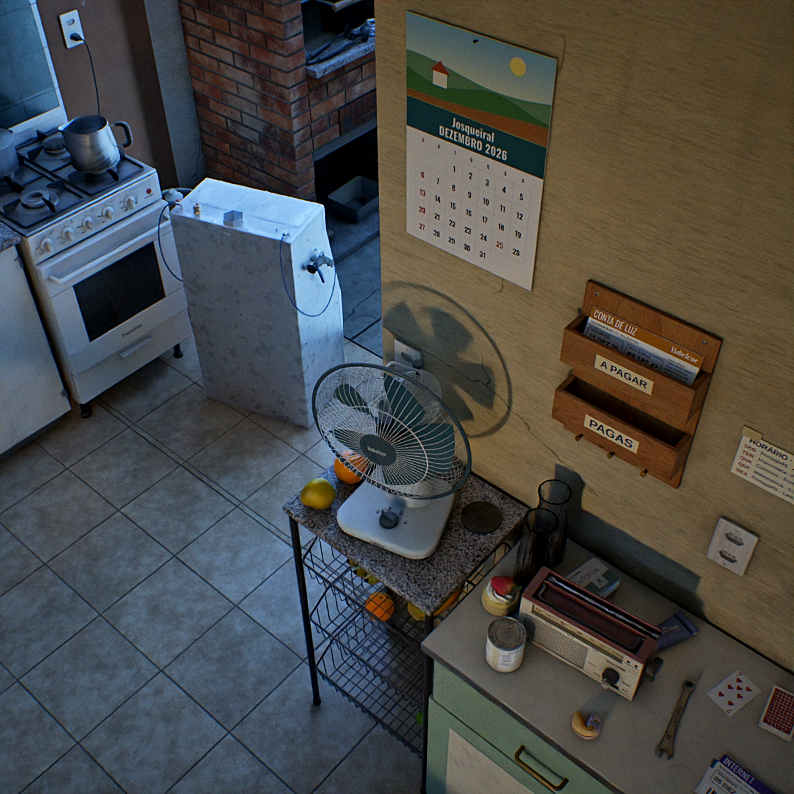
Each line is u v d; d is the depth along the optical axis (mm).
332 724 2686
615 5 1335
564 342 1670
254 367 3432
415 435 1772
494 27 1492
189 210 3102
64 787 2569
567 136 1510
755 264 1407
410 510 2069
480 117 1603
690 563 1861
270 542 3156
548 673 1837
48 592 3028
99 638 2903
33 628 2933
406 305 2026
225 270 3164
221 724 2694
